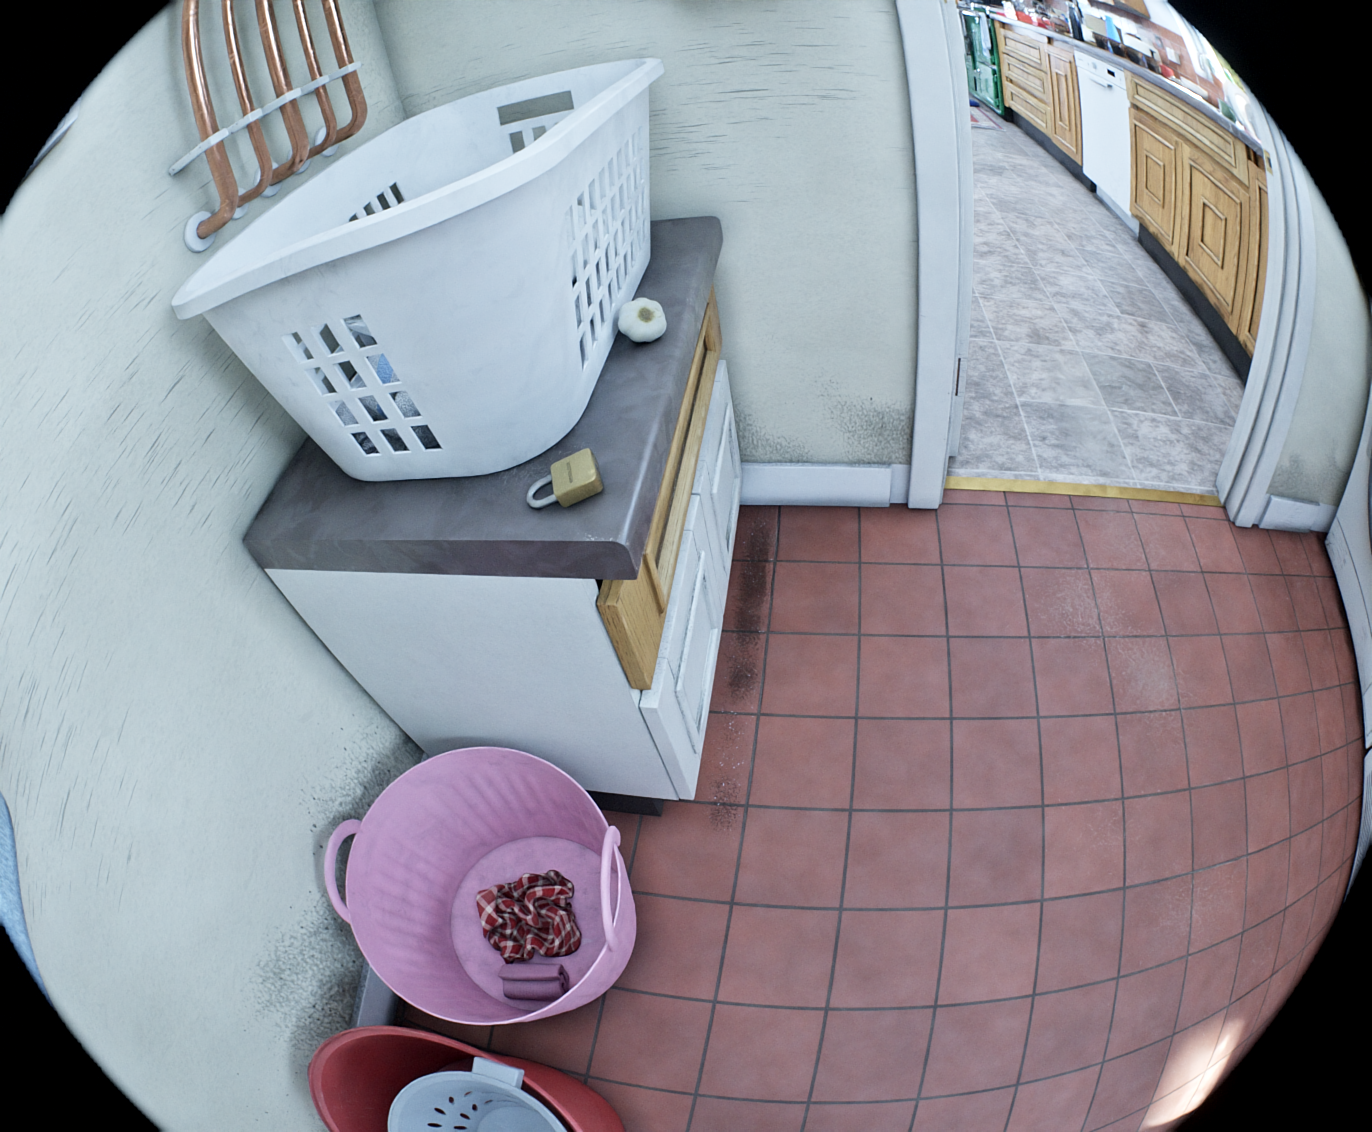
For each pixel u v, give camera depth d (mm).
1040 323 1616
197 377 543
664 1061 737
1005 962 728
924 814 907
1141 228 1885
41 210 230
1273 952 482
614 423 603
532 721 791
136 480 476
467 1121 555
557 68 737
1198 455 1220
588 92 717
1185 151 1187
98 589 430
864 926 820
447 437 546
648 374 643
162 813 486
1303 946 410
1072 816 838
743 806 973
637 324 658
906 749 978
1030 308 1670
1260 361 850
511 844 981
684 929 866
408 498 592
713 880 907
